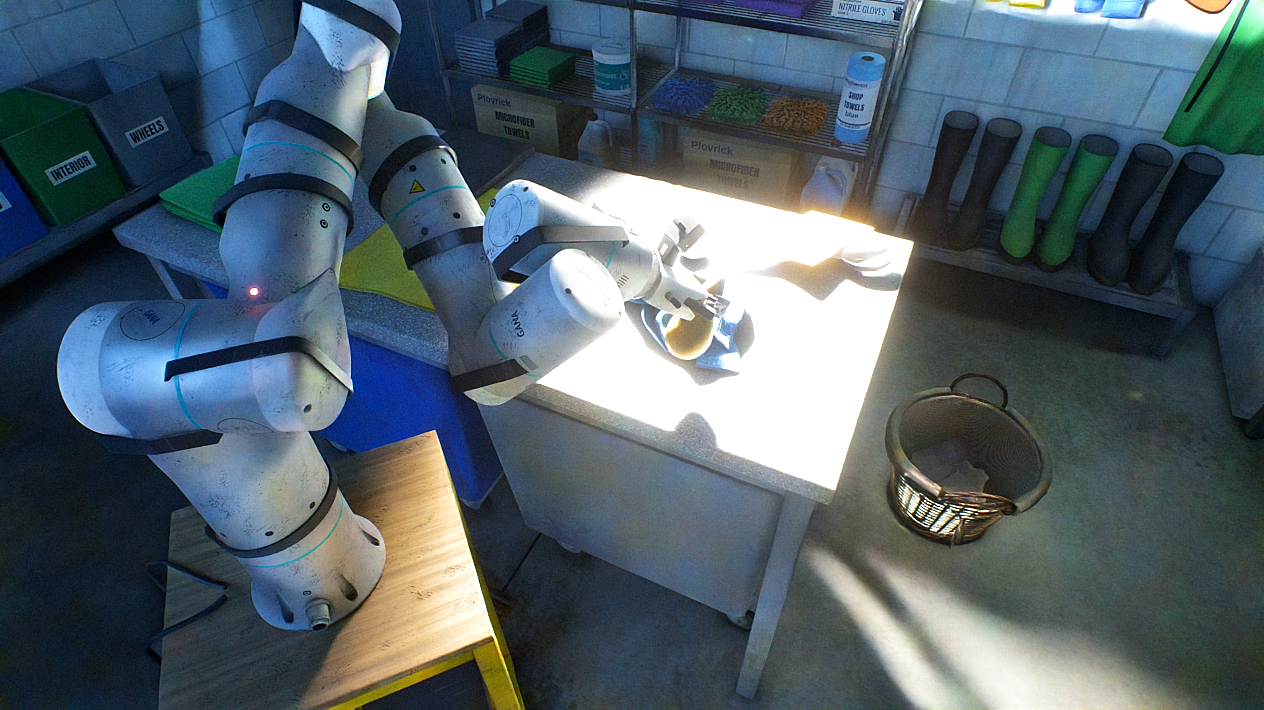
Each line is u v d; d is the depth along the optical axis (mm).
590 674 1639
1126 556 1851
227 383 555
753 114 2446
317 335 591
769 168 2573
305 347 564
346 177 686
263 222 612
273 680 770
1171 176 2363
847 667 1647
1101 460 2079
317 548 757
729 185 2686
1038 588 1787
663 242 898
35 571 1839
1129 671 1636
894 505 1960
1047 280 2407
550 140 2927
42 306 2629
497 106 2934
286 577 758
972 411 1937
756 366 1113
